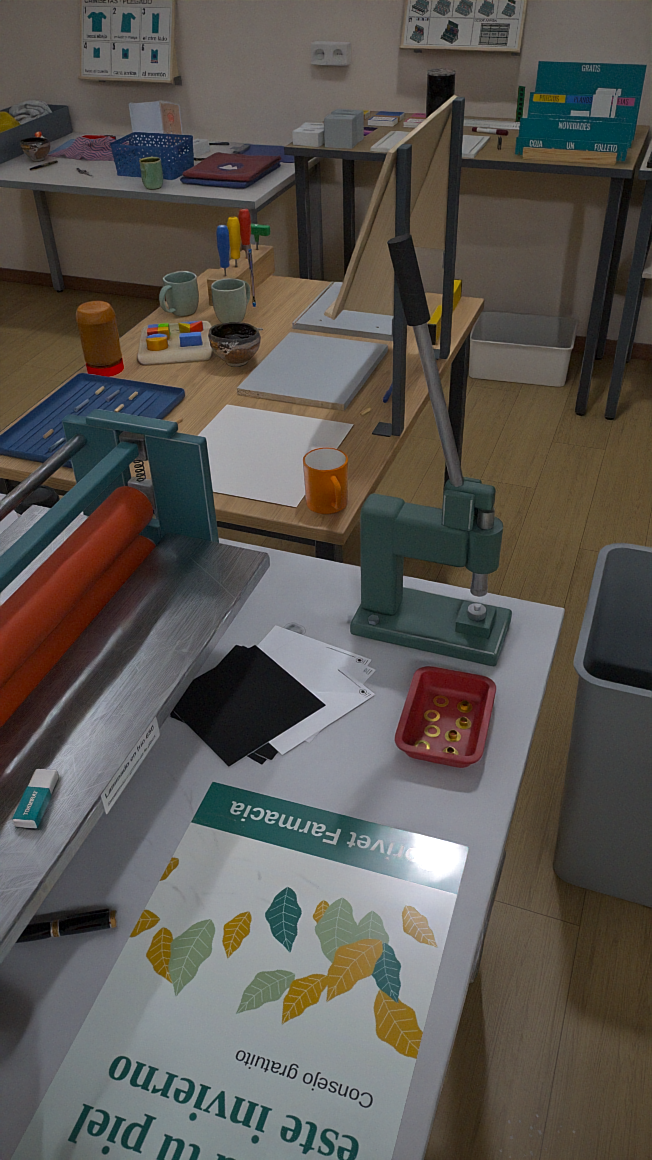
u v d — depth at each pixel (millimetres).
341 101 3702
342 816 1015
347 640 1239
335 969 877
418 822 1006
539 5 3272
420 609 1251
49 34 3961
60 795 894
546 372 3687
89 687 1008
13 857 840
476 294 3979
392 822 1007
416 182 1856
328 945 897
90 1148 762
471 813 1013
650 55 3244
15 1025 844
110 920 909
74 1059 819
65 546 1085
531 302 3915
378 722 1122
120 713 977
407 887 944
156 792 1049
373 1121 772
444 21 3326
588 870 1897
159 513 1222
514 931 1873
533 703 1139
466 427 3482
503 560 2835
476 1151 1561
